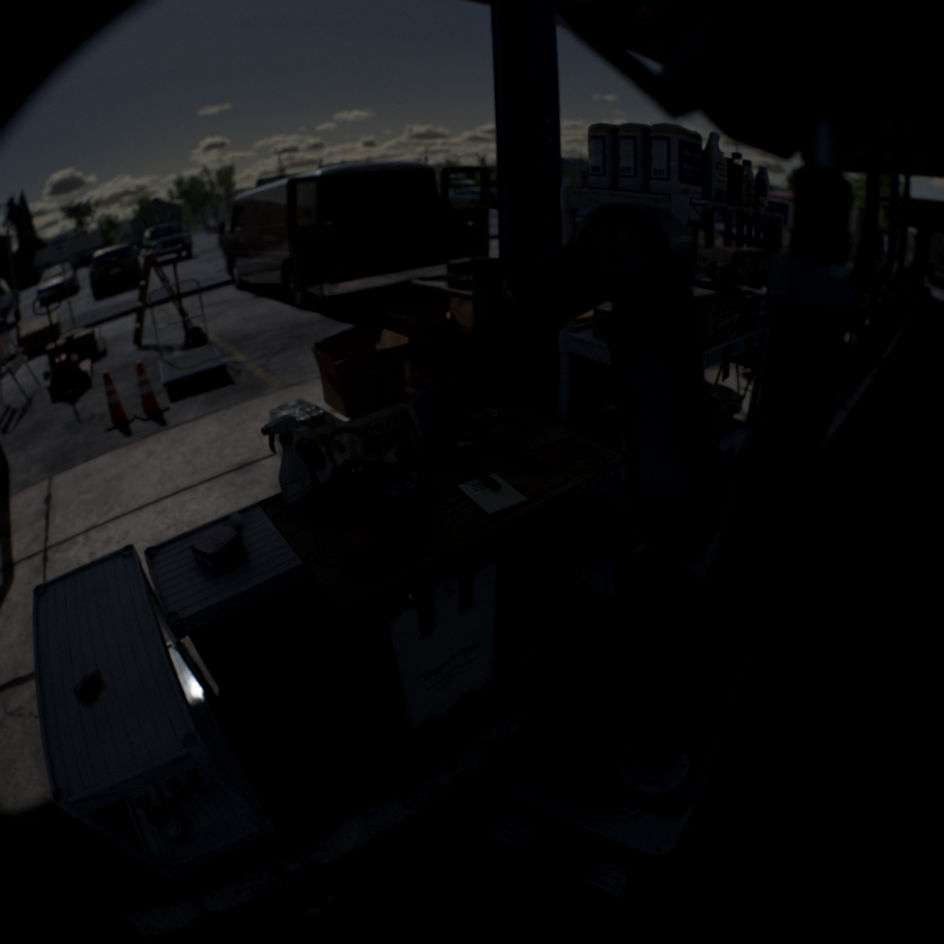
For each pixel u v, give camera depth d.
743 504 0.316
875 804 0.962
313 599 1.589
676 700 0.427
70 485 2.765
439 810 1.212
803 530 2.172
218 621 1.377
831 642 1.572
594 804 0.787
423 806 1.223
